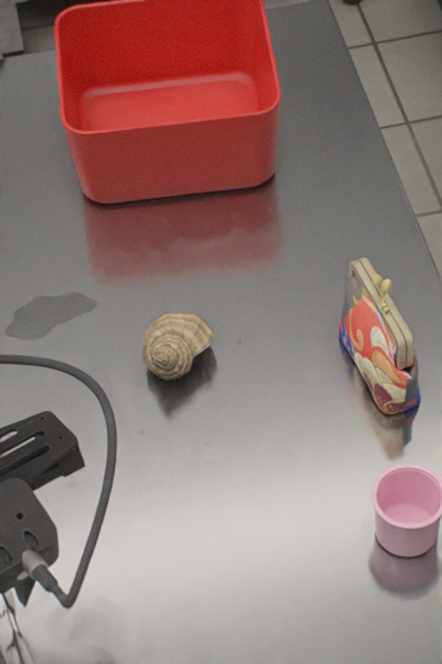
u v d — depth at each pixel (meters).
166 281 1.220
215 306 1.202
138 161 1.230
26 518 0.835
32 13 2.798
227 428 1.132
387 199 1.260
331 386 1.150
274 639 1.027
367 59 2.679
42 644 1.034
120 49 1.323
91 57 1.326
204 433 1.130
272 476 1.105
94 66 1.334
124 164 1.231
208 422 1.136
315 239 1.238
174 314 1.155
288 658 1.019
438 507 1.055
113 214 1.266
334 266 1.220
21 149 1.317
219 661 1.020
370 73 2.657
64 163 1.304
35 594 1.057
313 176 1.280
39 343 1.189
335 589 1.048
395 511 1.080
